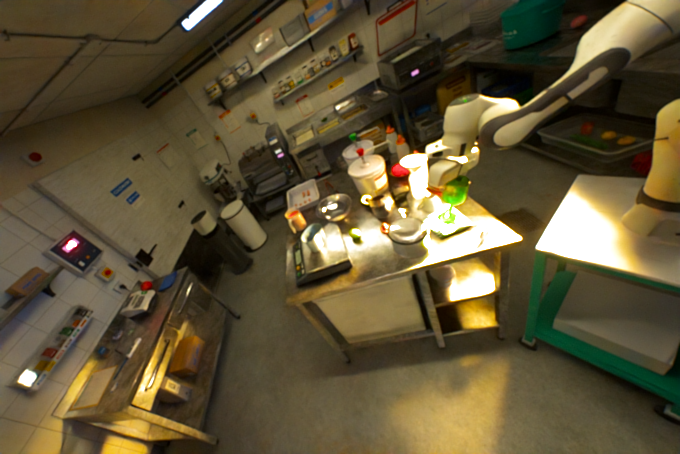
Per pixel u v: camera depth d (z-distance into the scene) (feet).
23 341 4.529
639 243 2.279
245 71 9.046
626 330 2.998
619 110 4.331
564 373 3.619
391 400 4.417
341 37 8.879
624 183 2.716
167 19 5.548
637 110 4.092
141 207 7.930
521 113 1.832
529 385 3.708
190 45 8.780
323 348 5.772
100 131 7.985
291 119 10.801
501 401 3.733
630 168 4.674
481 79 8.570
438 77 7.548
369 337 4.879
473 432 3.649
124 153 8.176
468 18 8.343
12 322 4.497
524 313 4.362
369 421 4.358
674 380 2.749
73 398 4.808
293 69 9.600
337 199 4.974
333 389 5.027
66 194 5.975
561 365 3.691
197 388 5.915
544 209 5.525
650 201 2.155
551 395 3.530
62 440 4.484
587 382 3.452
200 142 11.719
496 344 4.247
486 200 6.469
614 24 1.532
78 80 5.509
